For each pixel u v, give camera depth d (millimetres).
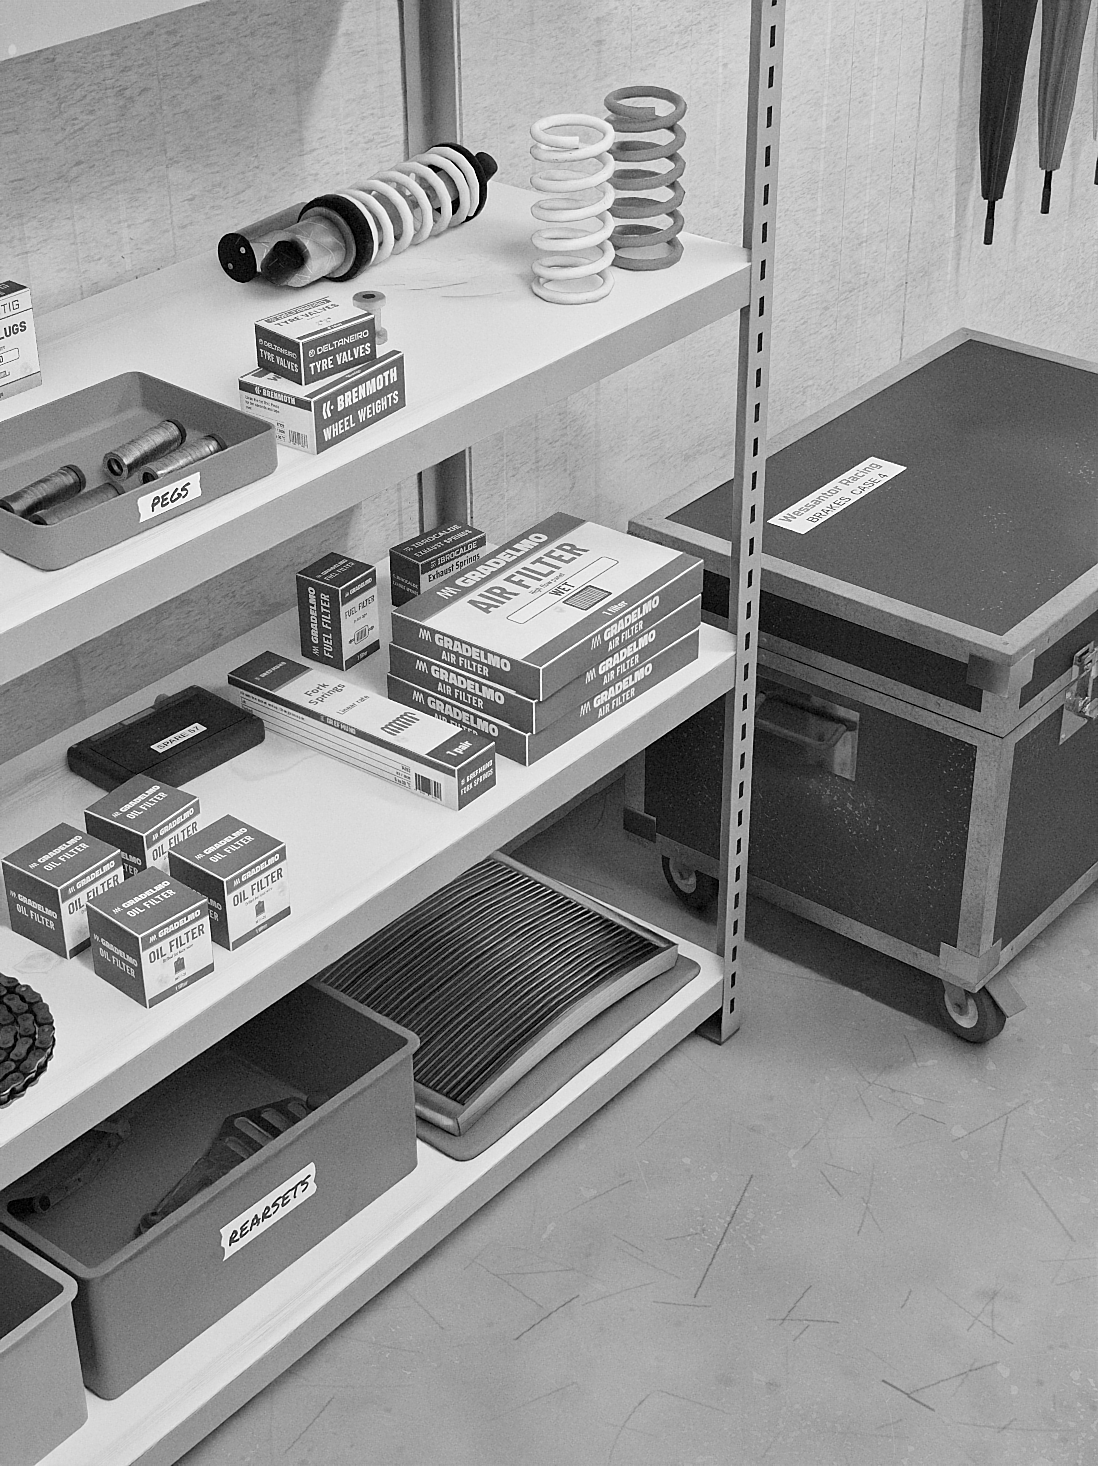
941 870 2668
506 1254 2542
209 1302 2300
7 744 2387
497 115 2656
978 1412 2352
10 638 1721
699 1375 2395
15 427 1936
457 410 2040
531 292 2264
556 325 2194
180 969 2052
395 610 2403
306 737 2390
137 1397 2245
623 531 3136
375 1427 2341
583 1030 2686
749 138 2307
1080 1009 2889
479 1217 2590
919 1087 2768
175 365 2121
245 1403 2368
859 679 2626
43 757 2386
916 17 3284
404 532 2773
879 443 2926
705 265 2321
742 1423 2342
